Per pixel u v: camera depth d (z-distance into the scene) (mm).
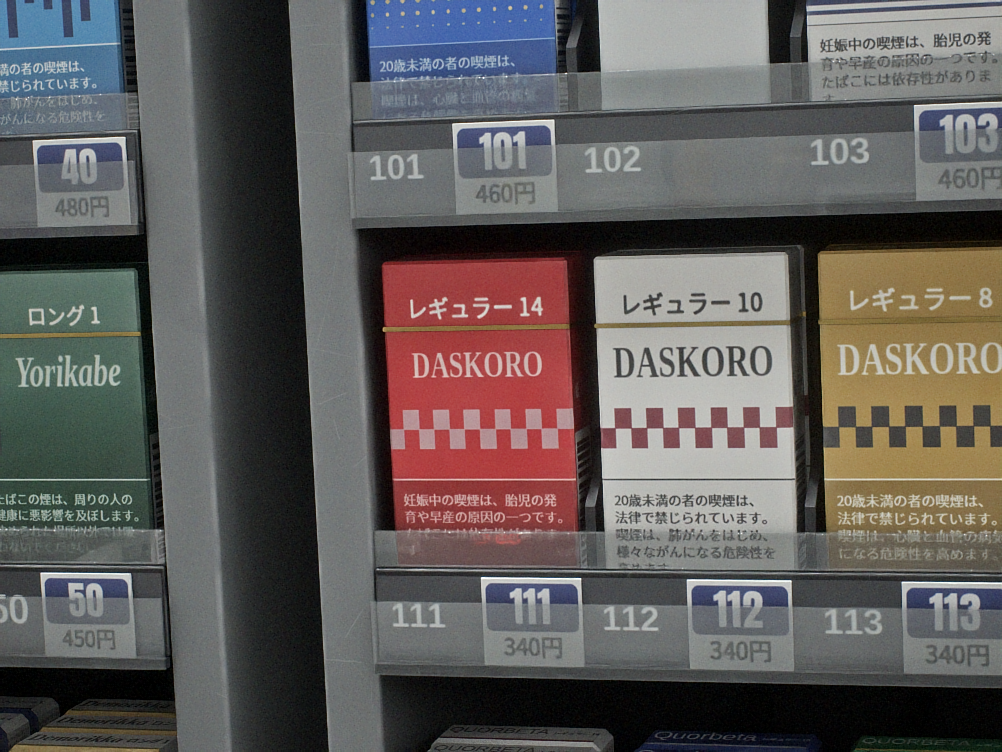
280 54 826
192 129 757
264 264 810
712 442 729
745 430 726
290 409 831
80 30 766
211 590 773
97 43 765
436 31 736
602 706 1029
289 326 831
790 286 721
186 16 753
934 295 707
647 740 774
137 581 779
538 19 728
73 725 825
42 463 787
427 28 737
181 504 772
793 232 1000
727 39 714
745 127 711
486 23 732
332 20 740
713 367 726
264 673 806
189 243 761
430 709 809
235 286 786
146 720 828
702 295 725
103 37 764
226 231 780
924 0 698
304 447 843
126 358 775
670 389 731
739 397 725
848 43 705
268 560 810
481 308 743
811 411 749
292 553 831
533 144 726
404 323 750
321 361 754
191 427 768
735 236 1006
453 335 746
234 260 786
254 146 803
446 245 832
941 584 710
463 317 745
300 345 840
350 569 760
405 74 740
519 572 746
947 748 750
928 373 710
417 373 751
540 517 746
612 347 734
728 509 730
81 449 783
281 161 825
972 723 1004
